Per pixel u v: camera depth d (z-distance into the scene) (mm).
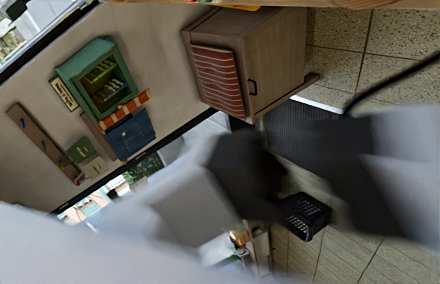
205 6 1366
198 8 1364
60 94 1434
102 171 1806
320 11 1123
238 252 3214
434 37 877
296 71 1277
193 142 64
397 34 954
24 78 1376
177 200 54
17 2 682
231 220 54
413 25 902
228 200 54
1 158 1655
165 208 54
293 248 2996
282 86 1315
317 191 1945
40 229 56
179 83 1621
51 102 1498
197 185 54
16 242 58
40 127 1582
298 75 1295
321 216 1938
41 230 56
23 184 1834
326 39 1178
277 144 1974
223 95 1364
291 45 1176
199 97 1725
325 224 2067
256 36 1107
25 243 55
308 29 1217
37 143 1596
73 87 1180
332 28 1127
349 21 1056
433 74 942
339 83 1260
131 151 1677
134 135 1593
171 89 1635
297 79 1310
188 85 1646
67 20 1311
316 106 1452
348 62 1162
